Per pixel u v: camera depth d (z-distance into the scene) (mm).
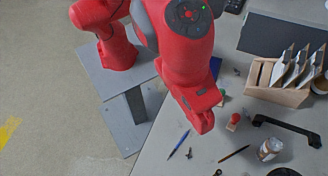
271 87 971
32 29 2381
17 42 2319
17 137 1947
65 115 2019
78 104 2058
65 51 2278
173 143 968
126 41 1189
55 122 1995
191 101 496
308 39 968
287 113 1018
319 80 1006
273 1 945
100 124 1985
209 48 425
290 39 996
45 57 2252
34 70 2196
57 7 2495
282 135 980
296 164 934
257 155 921
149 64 1321
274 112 1020
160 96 2070
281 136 978
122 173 1826
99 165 1852
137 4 457
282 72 904
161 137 979
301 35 964
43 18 2437
